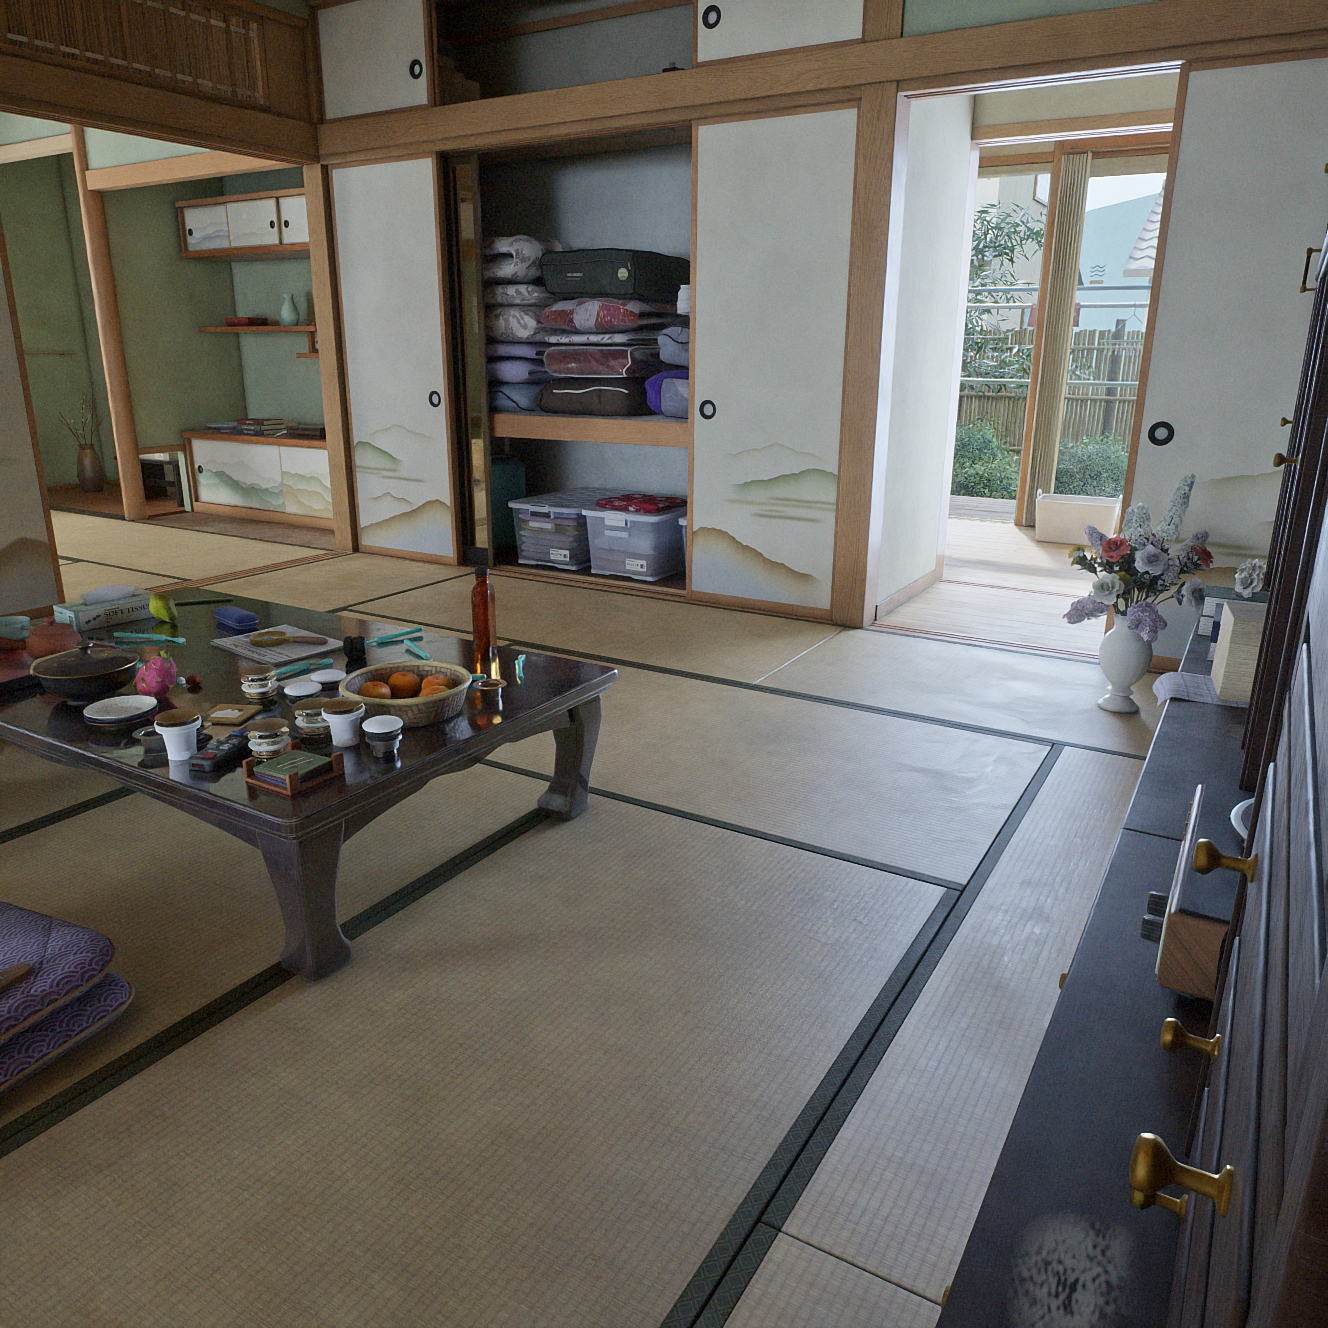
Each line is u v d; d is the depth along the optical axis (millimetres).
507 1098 1477
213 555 5294
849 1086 1505
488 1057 1562
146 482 7198
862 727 2939
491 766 2655
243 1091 1486
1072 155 5578
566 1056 1566
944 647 3734
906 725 2957
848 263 3698
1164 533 2926
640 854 2194
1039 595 4535
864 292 3647
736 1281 1187
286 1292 1168
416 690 2092
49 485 7626
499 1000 1700
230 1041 1593
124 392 6153
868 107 3480
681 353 4331
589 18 4919
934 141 3818
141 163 5493
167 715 1779
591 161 5123
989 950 1849
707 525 4274
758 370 3982
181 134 4206
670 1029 1630
